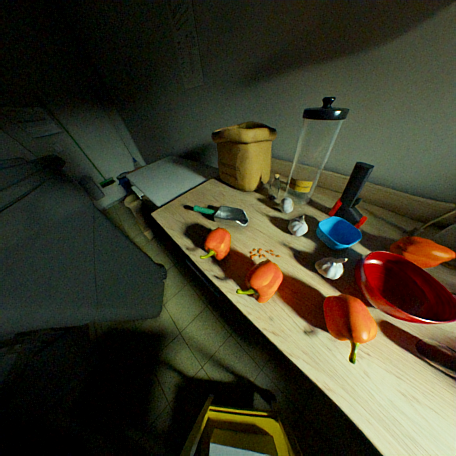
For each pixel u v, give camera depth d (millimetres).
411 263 228
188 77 654
